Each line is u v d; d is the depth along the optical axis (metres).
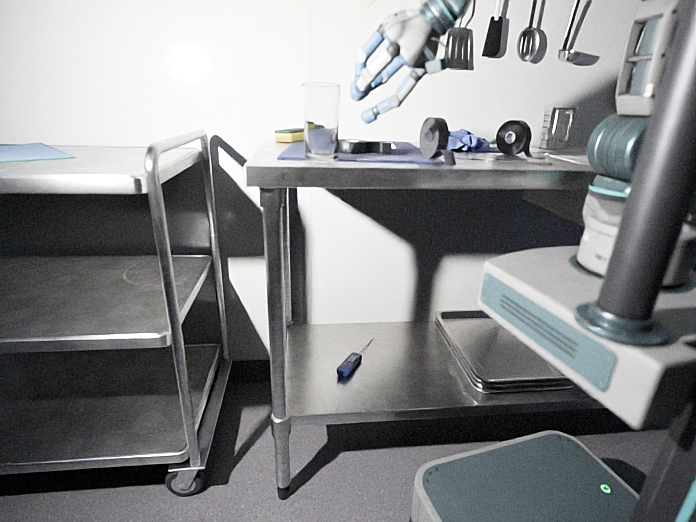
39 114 1.145
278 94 1.194
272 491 1.115
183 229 1.313
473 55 1.214
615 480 0.888
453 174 0.775
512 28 1.199
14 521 1.015
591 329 0.431
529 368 1.179
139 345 0.870
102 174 0.764
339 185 0.758
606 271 0.434
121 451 0.994
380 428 1.342
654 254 0.391
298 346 1.302
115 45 1.103
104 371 1.279
